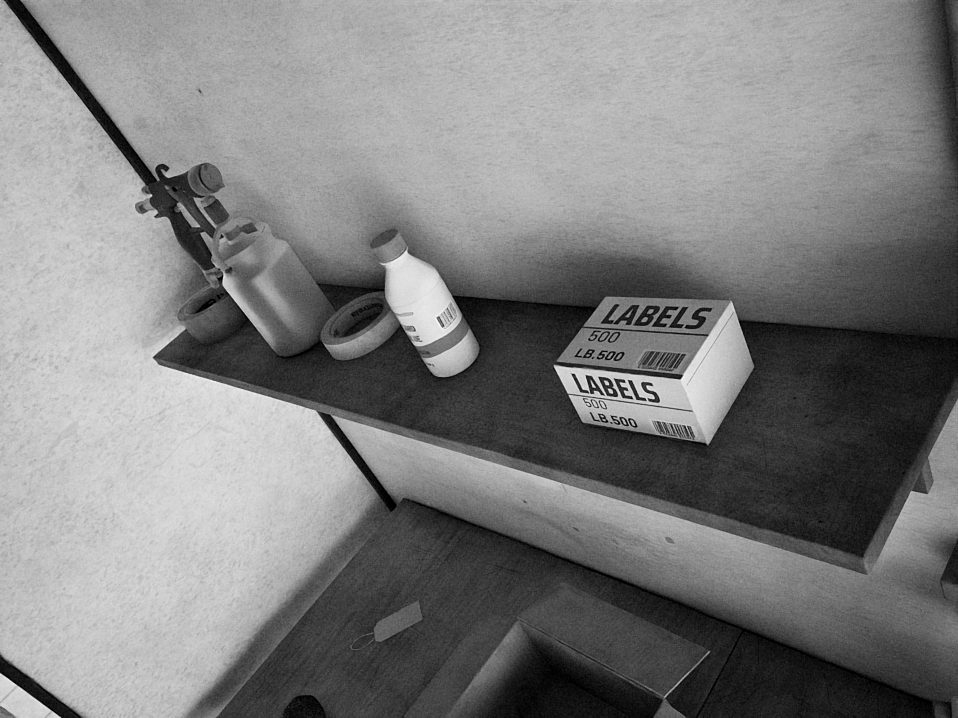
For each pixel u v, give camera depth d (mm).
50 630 1332
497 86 722
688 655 1018
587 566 1343
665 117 633
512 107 728
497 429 767
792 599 1011
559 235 809
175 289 1398
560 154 731
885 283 615
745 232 662
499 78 714
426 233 956
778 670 1073
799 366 656
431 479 1521
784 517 555
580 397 690
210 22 934
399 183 920
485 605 1371
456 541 1517
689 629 1172
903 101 516
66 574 1337
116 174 1314
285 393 1011
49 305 1272
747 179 626
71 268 1286
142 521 1408
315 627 1512
